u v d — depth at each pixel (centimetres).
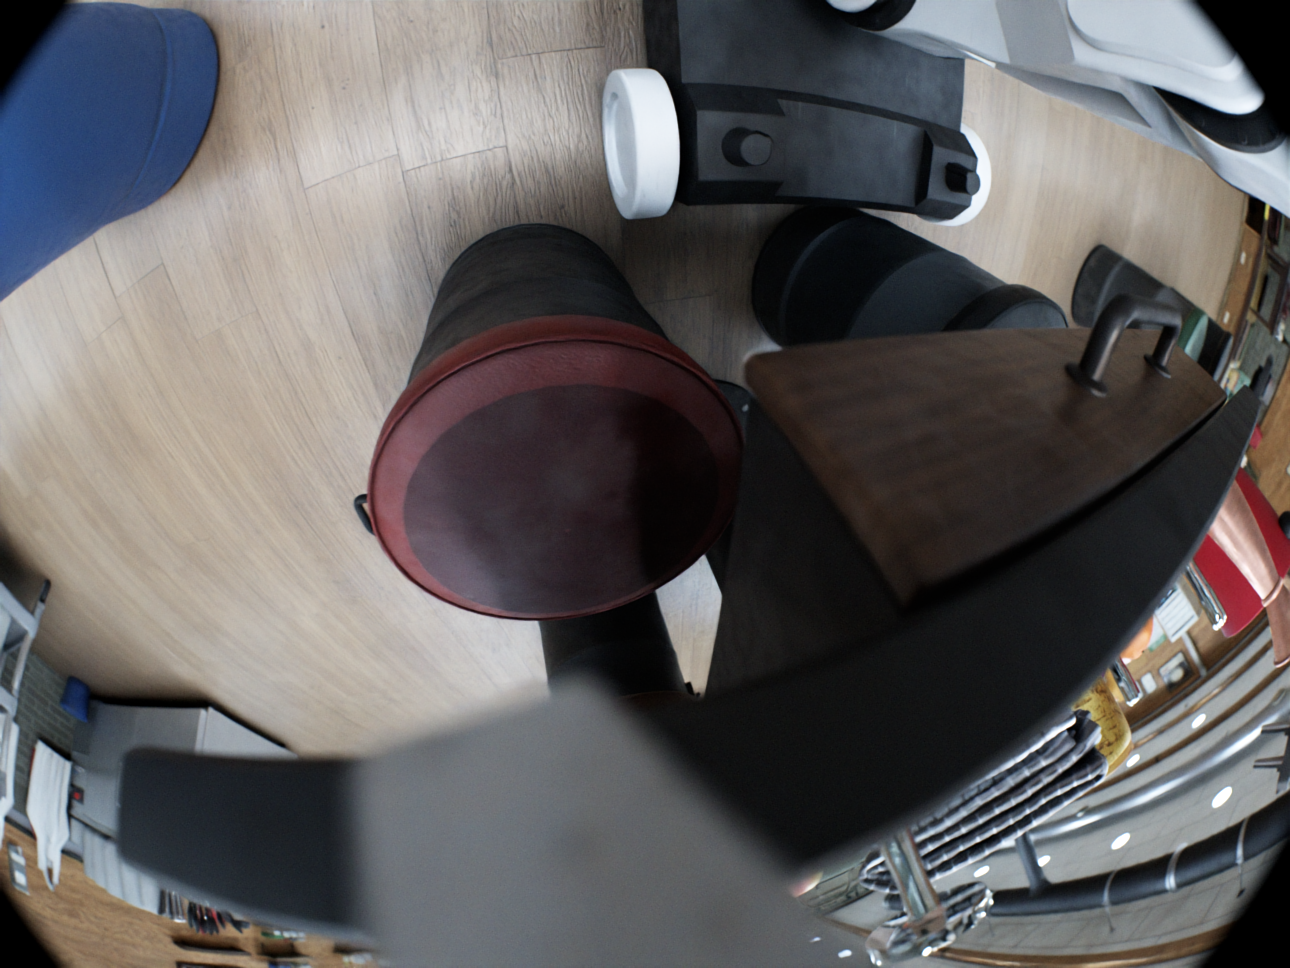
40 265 13.5
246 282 50.1
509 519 36.2
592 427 32.2
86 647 88.9
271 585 94.8
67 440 47.1
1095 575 6.2
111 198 19.9
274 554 88.3
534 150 51.8
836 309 54.5
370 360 66.7
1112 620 5.4
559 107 48.1
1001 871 267.2
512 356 28.1
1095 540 6.8
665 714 6.0
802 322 62.2
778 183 43.5
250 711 141.3
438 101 43.1
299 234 49.0
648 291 71.4
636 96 36.4
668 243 66.2
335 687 136.6
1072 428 9.6
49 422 41.9
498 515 35.6
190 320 49.3
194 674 115.1
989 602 6.4
